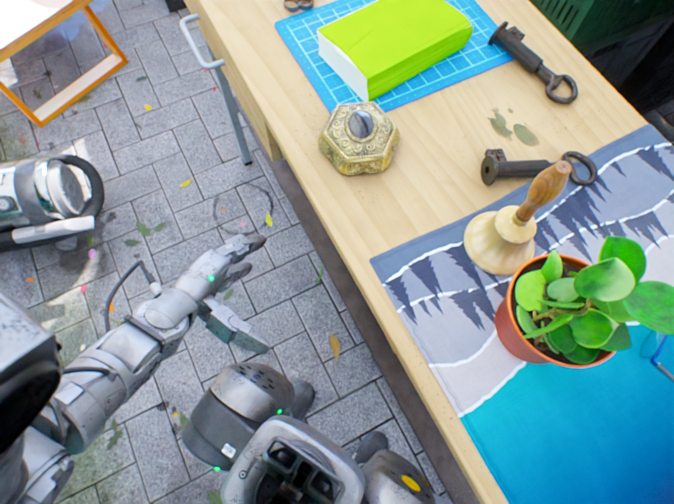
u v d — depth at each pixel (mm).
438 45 581
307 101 588
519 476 415
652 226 523
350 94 591
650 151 565
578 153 550
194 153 1507
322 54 609
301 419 1162
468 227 511
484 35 639
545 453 423
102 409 358
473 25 588
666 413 440
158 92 1607
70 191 1253
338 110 539
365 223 518
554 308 367
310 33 633
